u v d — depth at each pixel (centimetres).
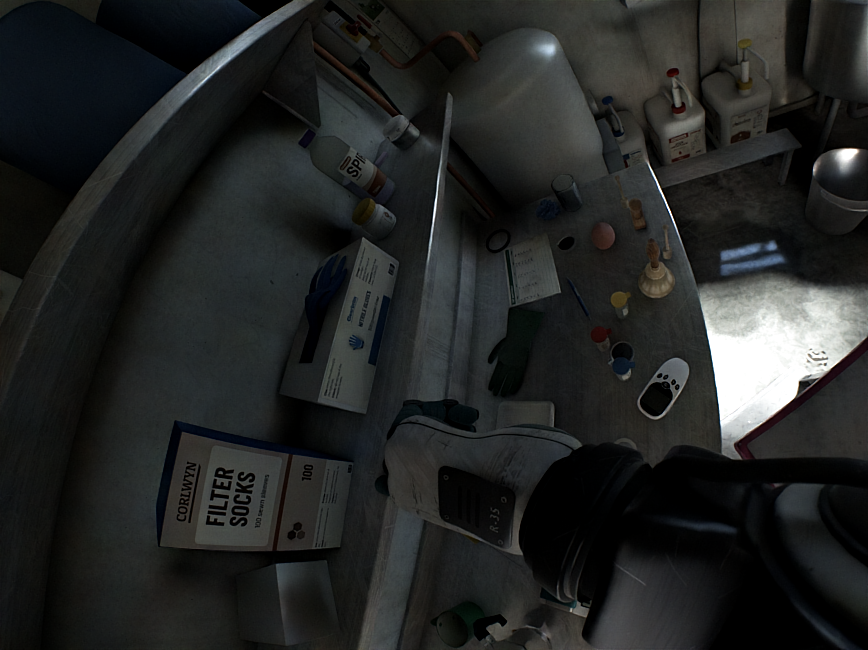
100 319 24.3
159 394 33.2
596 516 6.9
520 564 48.6
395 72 85.1
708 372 36.7
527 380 66.1
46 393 15.0
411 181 49.2
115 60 15.6
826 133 45.7
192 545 19.4
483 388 74.7
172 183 29.8
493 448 11.7
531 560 8.3
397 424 16.8
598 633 5.4
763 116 60.3
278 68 44.2
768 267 72.3
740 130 70.5
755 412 59.6
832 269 51.2
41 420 14.8
